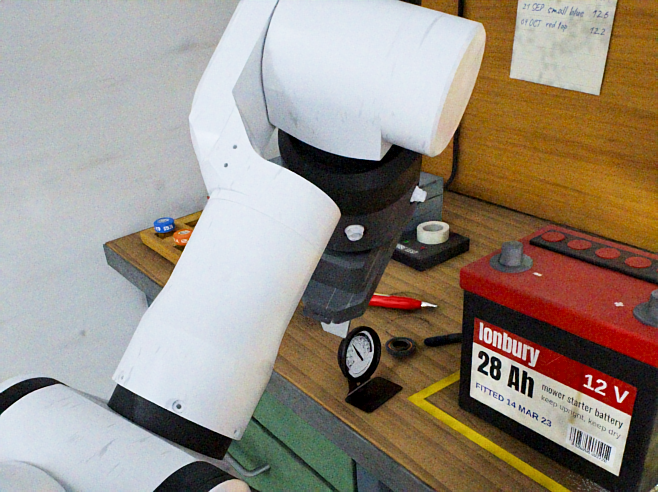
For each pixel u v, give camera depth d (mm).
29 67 1044
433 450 666
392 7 337
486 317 632
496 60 1036
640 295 555
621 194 951
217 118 344
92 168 1159
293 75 355
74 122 1113
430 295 917
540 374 605
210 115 346
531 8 954
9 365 1221
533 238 651
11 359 1218
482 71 1065
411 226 1048
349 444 721
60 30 1047
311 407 763
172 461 296
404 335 842
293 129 390
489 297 615
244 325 330
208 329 325
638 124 895
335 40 338
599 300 556
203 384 323
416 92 330
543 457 641
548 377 599
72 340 1268
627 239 969
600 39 891
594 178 976
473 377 677
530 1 952
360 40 334
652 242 940
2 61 1021
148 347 330
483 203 1154
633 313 532
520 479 621
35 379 336
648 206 925
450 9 1070
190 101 1205
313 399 760
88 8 1056
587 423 584
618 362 536
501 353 634
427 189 1034
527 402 631
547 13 938
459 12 1045
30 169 1105
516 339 612
